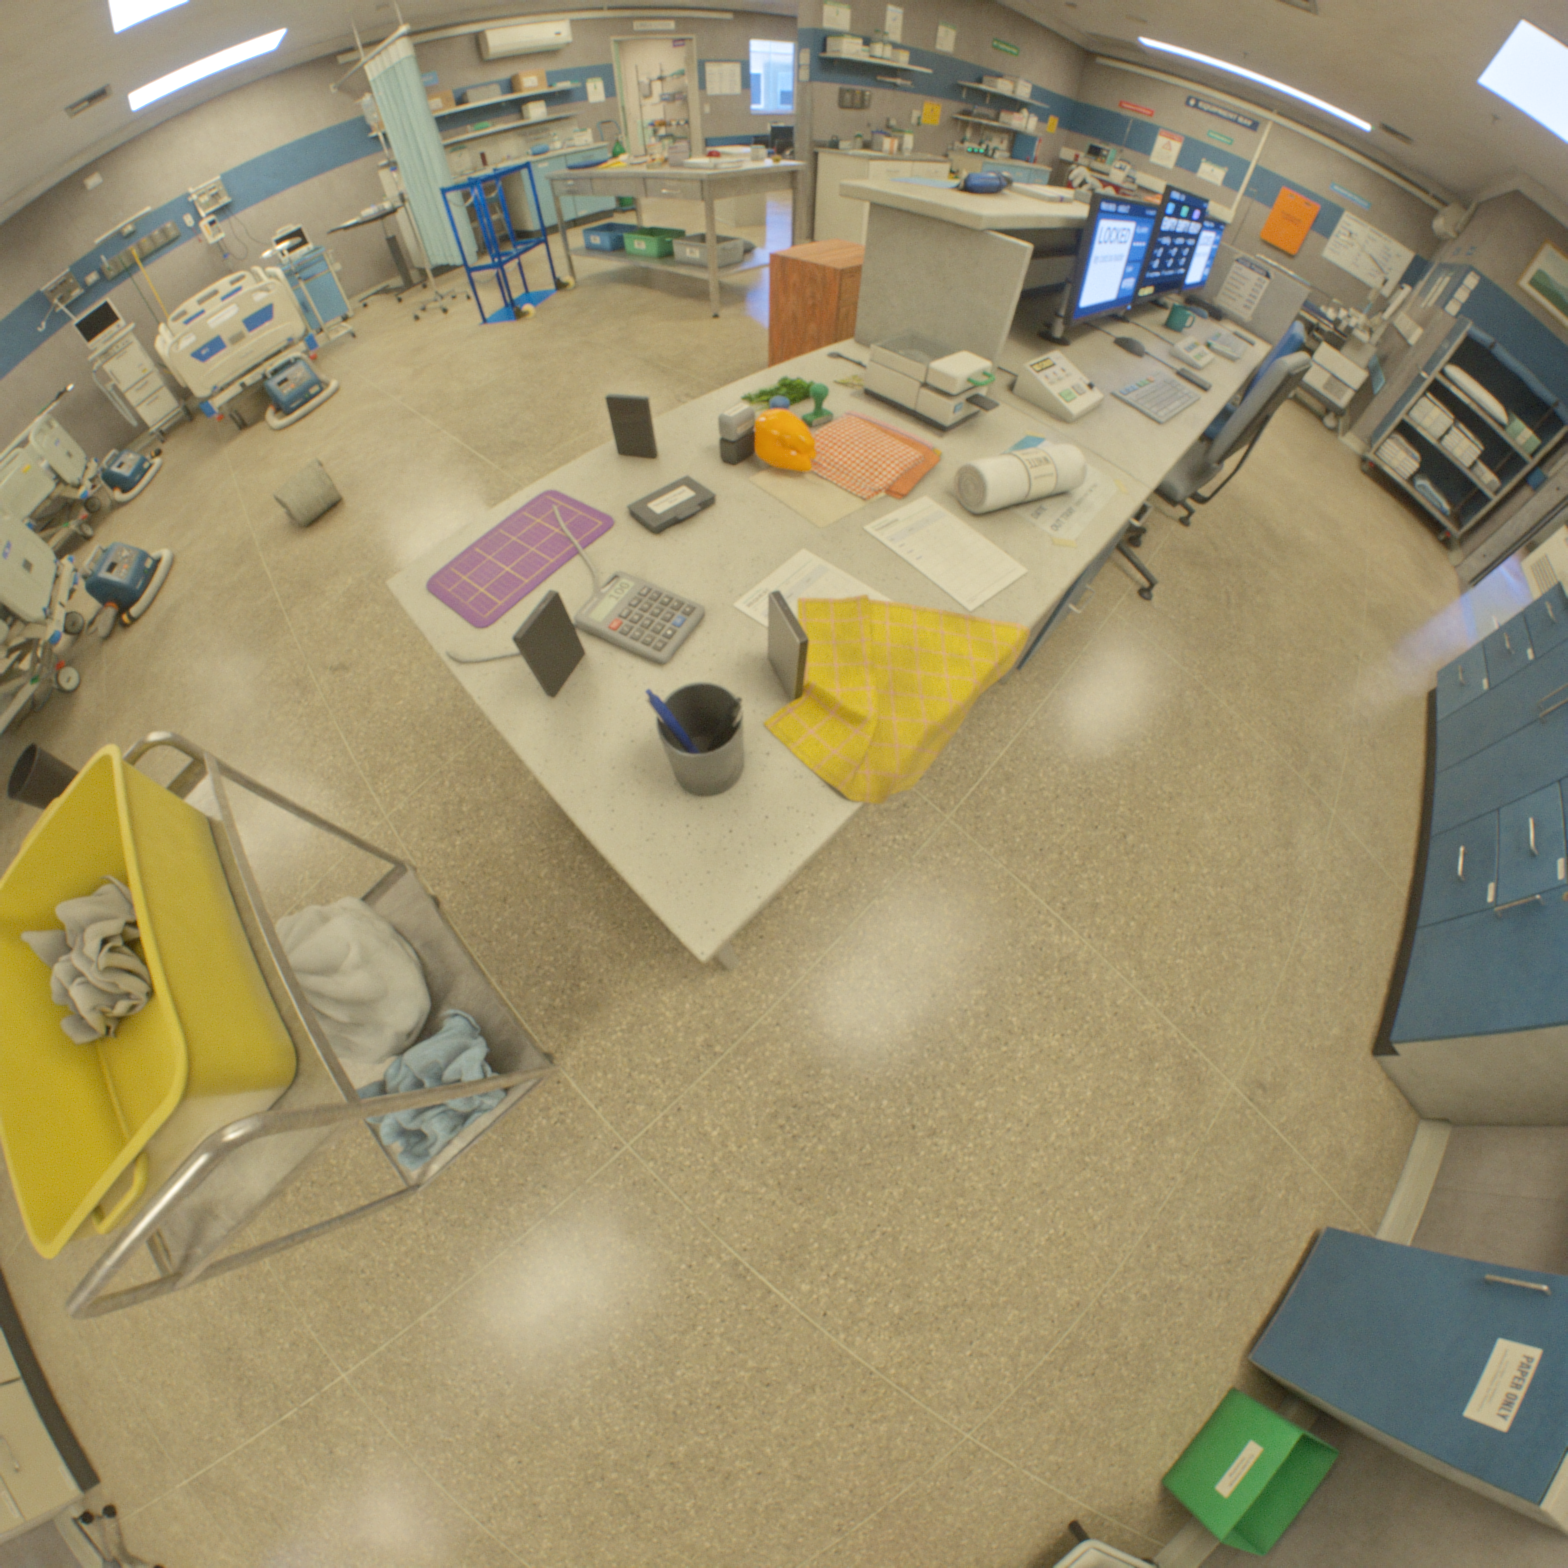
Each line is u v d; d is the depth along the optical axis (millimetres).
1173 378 1077
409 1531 548
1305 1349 579
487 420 2177
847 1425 763
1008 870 1282
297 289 2831
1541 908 618
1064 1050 1102
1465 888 920
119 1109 383
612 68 2988
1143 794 1361
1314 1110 971
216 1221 355
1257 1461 456
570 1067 1105
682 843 542
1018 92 2578
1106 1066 1080
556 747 587
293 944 752
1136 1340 791
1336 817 1322
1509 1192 489
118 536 2194
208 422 2770
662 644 623
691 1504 668
